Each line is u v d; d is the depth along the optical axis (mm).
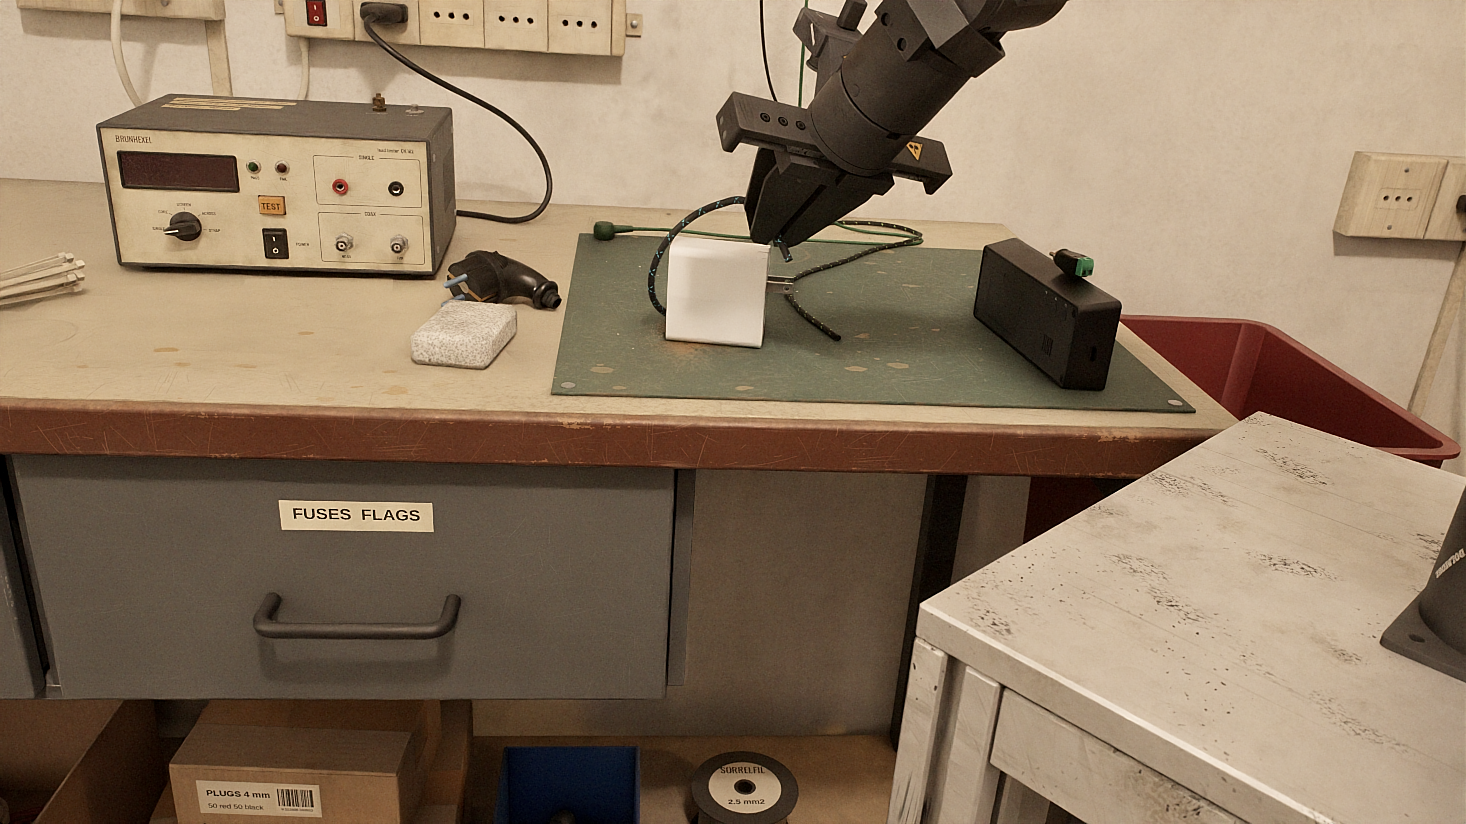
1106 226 1199
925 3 535
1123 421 706
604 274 915
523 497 691
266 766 998
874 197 1166
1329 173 1195
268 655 722
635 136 1122
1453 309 1264
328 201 841
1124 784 392
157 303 790
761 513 1307
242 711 1062
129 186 820
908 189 1166
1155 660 412
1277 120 1168
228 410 637
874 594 1365
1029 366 780
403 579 707
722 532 1313
